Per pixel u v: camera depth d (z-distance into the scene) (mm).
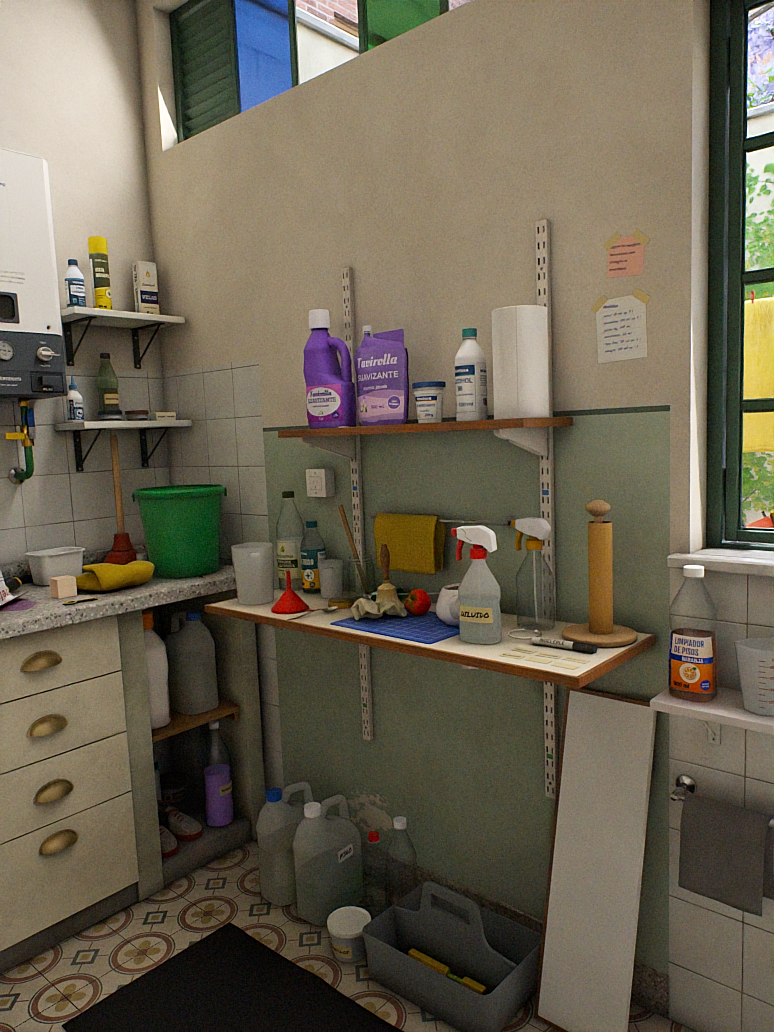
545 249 1626
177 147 2442
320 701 2292
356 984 1799
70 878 1981
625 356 1554
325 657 2255
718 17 1452
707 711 1378
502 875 1914
